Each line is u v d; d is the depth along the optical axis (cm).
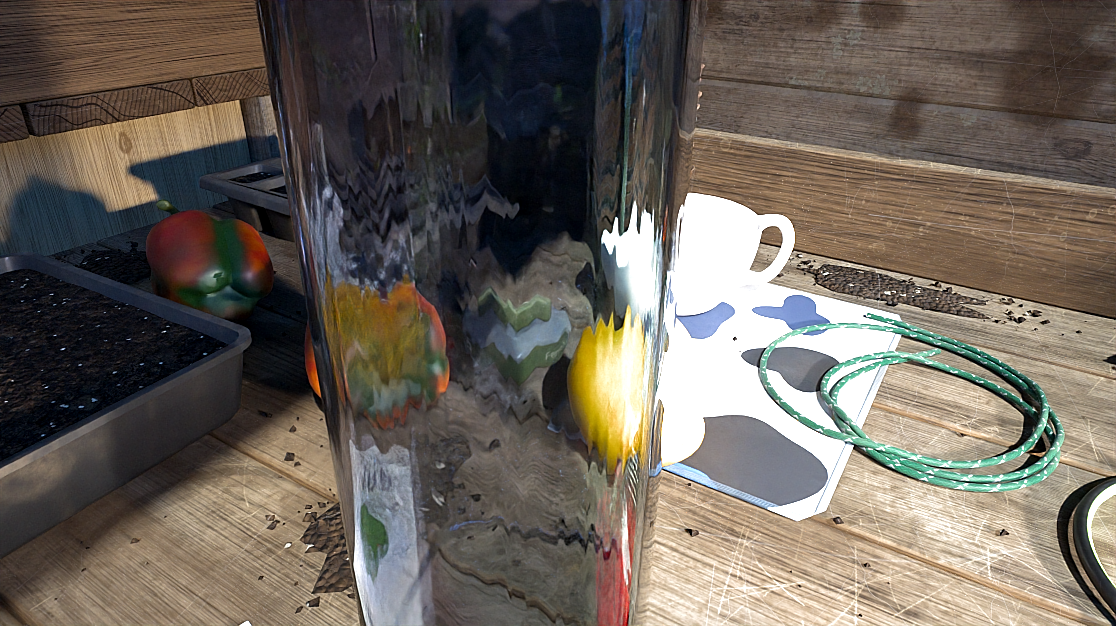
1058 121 52.7
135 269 57.3
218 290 45.8
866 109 59.0
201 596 29.4
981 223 54.8
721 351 47.4
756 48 61.8
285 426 40.0
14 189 70.7
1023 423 41.2
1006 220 53.8
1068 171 53.4
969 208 54.8
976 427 40.8
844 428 39.5
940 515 34.5
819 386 43.8
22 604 29.1
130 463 34.8
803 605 29.7
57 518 32.3
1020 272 54.7
